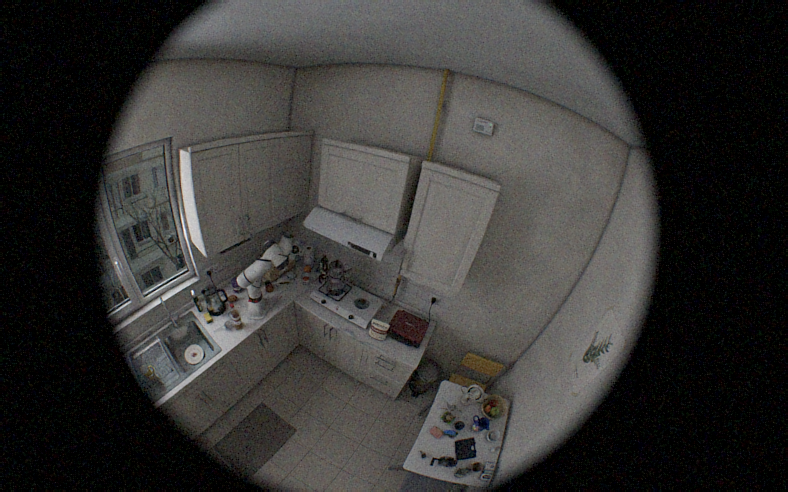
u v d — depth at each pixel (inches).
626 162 29.31
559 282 49.04
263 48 36.80
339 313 68.45
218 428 44.14
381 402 72.97
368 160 50.45
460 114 48.35
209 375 42.60
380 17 22.31
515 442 31.64
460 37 23.79
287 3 17.16
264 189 60.24
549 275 50.17
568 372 31.44
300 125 70.89
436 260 51.50
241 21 19.86
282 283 70.31
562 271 47.83
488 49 24.72
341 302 70.87
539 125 40.01
